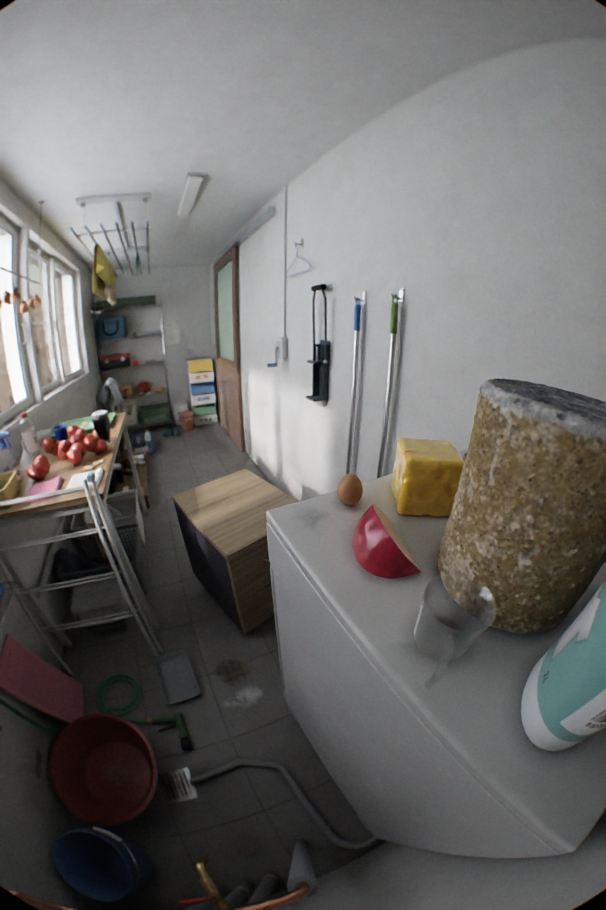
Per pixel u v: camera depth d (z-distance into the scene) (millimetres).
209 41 294
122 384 3463
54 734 531
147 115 582
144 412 3491
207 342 3893
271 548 481
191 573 1525
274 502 1240
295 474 2018
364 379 1189
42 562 1047
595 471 156
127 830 320
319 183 1115
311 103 642
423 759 180
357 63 416
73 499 790
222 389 3448
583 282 409
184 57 340
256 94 578
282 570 450
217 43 308
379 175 806
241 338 2598
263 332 2087
